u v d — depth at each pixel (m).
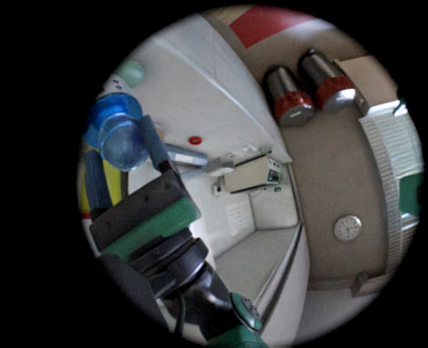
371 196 0.813
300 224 1.031
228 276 0.515
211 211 0.879
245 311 0.055
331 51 0.714
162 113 0.282
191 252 0.055
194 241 0.069
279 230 1.166
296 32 0.573
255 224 1.376
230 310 0.053
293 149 1.243
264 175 0.815
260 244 0.904
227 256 0.770
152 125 0.076
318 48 0.710
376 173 0.796
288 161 1.198
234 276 0.510
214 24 0.463
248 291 0.383
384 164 0.704
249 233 1.233
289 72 0.939
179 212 0.058
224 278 0.499
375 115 0.723
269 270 0.518
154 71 0.156
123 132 0.064
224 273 0.548
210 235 0.800
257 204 1.379
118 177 0.284
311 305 0.721
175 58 0.149
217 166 0.737
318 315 0.574
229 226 1.000
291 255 0.608
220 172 0.811
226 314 0.051
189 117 0.339
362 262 0.766
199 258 0.057
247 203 1.363
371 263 0.709
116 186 0.266
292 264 0.497
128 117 0.071
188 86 0.229
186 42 0.205
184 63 0.168
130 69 0.102
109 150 0.058
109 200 0.058
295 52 0.788
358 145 0.895
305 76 0.924
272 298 0.312
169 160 0.071
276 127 1.109
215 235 0.840
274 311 0.244
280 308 0.279
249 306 0.063
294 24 0.497
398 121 0.595
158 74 0.167
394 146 0.640
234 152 0.710
